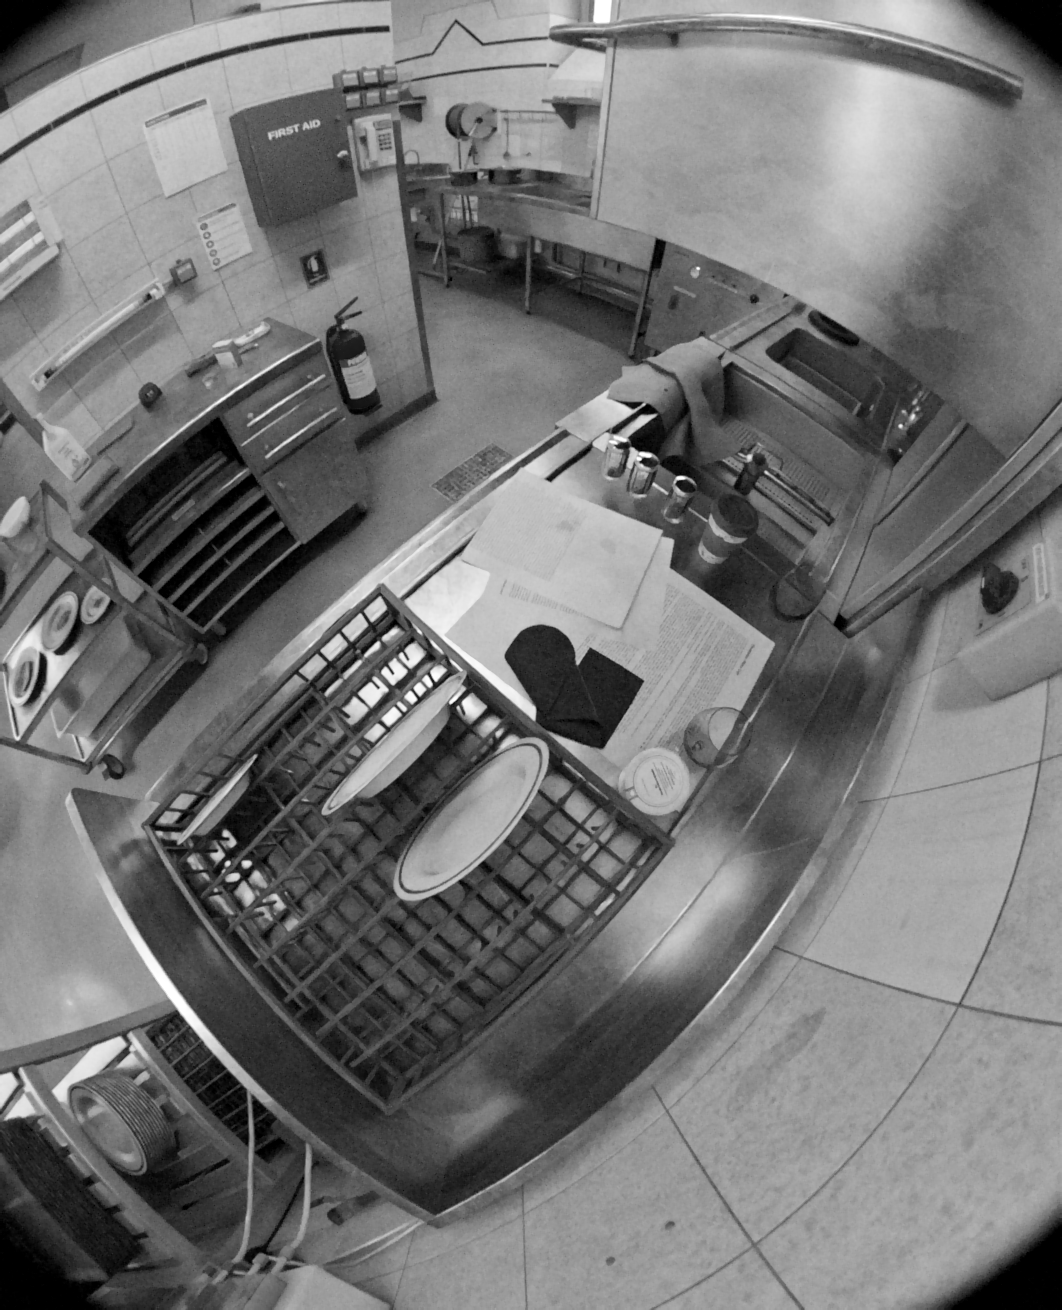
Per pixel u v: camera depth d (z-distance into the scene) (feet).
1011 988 0.308
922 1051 0.385
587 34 0.544
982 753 0.846
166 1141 0.919
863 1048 0.524
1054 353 0.531
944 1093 0.255
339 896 1.579
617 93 0.837
